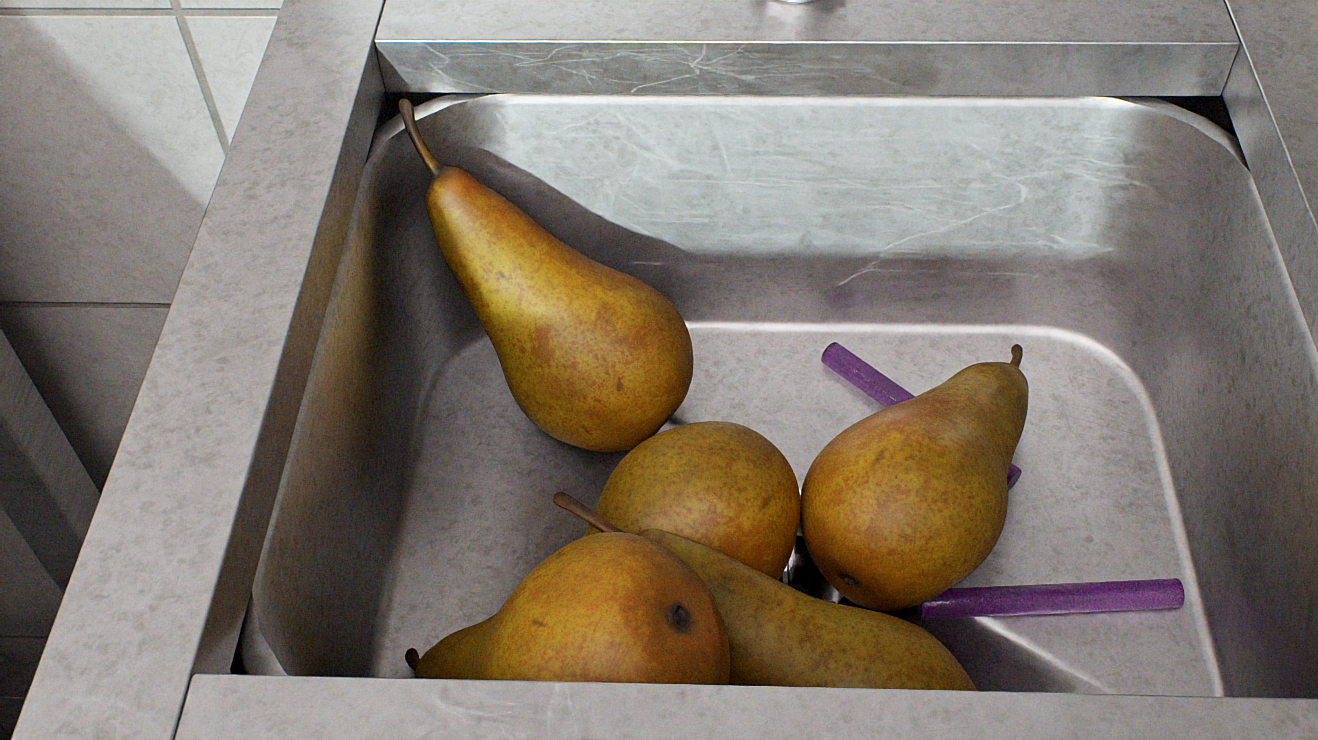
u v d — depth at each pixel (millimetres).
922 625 513
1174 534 536
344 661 472
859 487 469
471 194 511
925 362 597
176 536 359
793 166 540
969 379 525
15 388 747
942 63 498
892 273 585
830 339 607
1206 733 317
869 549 466
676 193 553
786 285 593
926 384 589
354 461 482
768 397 586
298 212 440
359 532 490
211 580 350
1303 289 433
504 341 527
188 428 383
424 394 588
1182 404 544
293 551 413
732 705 324
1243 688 478
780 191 550
